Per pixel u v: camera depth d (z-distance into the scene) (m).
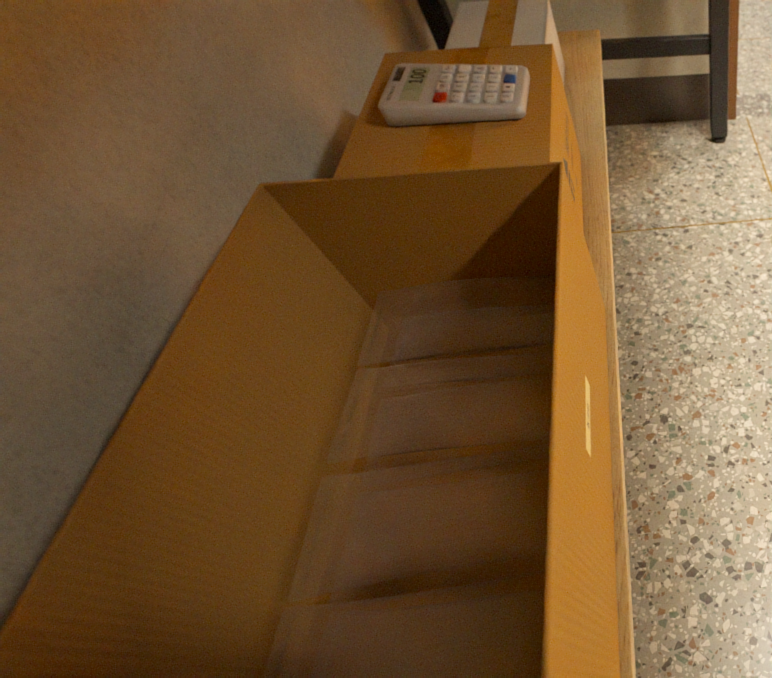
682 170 1.070
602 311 0.518
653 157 1.094
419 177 0.388
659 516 0.650
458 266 0.465
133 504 0.260
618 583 0.388
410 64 0.510
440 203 0.409
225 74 0.468
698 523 0.646
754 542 0.633
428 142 0.468
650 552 0.624
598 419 0.405
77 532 0.235
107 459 0.251
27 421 0.293
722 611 0.588
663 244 0.939
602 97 0.793
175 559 0.277
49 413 0.304
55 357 0.311
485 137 0.475
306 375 0.394
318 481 0.392
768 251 0.934
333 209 0.399
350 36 0.684
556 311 0.309
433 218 0.419
